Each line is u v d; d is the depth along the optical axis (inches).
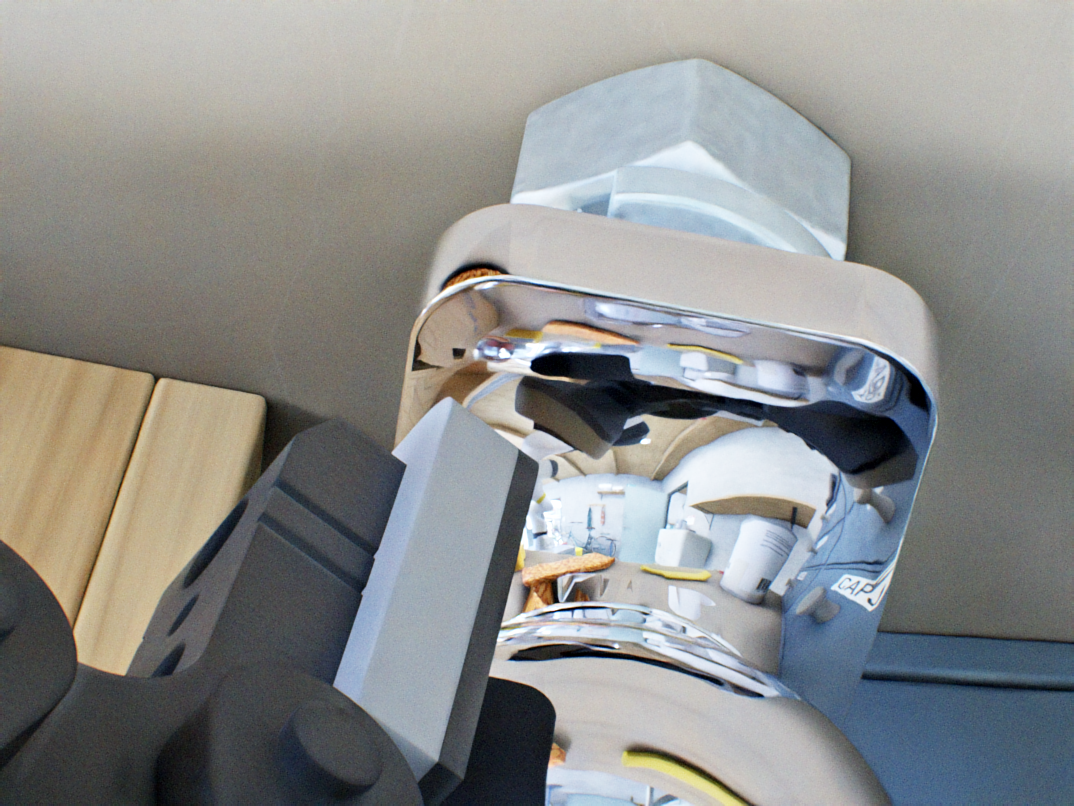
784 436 7.48
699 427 7.45
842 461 7.54
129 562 9.49
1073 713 10.25
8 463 9.75
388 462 6.30
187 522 9.67
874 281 7.50
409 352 7.51
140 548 9.55
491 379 7.50
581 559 7.37
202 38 9.19
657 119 8.71
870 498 7.61
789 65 9.00
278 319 9.99
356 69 9.21
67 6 9.17
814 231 8.67
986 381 9.80
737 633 7.35
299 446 6.09
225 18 9.13
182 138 9.49
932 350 7.52
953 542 10.35
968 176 9.21
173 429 10.01
